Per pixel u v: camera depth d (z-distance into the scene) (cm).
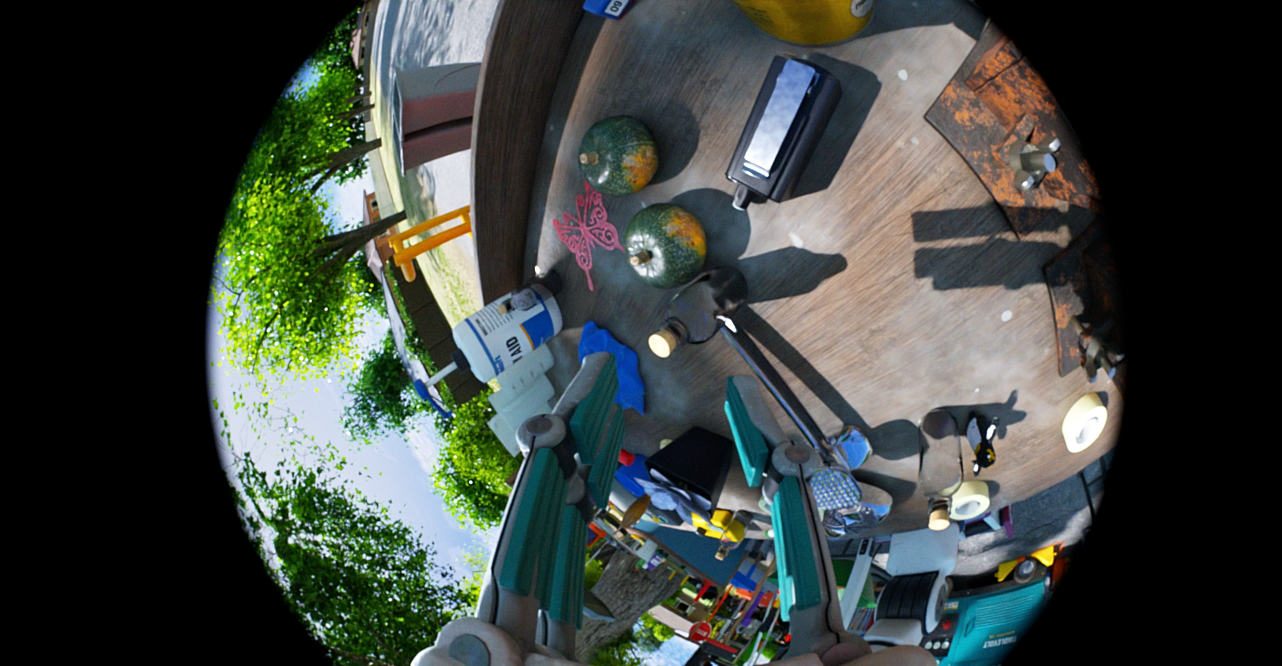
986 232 8.1
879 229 13.4
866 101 9.1
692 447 33.6
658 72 14.8
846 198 13.7
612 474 10.2
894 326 15.8
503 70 13.9
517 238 37.1
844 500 18.7
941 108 5.9
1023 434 9.1
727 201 19.0
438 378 31.4
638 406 41.4
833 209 14.7
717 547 189.3
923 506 19.7
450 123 91.6
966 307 11.2
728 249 21.3
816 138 11.3
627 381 37.7
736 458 36.3
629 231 20.3
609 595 481.5
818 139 11.8
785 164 12.4
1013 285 7.7
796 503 5.8
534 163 27.9
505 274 41.3
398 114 65.2
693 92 14.8
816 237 16.5
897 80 6.9
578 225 30.1
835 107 10.2
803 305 19.9
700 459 31.6
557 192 29.1
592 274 33.5
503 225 32.5
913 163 9.6
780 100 9.7
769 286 20.9
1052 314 5.4
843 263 16.2
